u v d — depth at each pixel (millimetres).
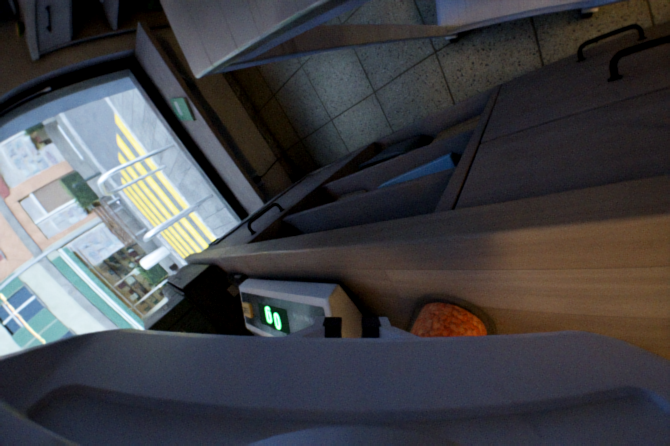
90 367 54
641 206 97
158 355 64
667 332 111
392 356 69
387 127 1095
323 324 116
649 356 58
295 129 1405
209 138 1137
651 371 51
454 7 559
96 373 52
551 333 82
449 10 568
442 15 582
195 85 1225
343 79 1060
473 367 62
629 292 113
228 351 69
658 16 452
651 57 279
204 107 1251
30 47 620
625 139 171
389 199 417
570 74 408
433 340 79
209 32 134
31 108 776
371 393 52
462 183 261
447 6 564
